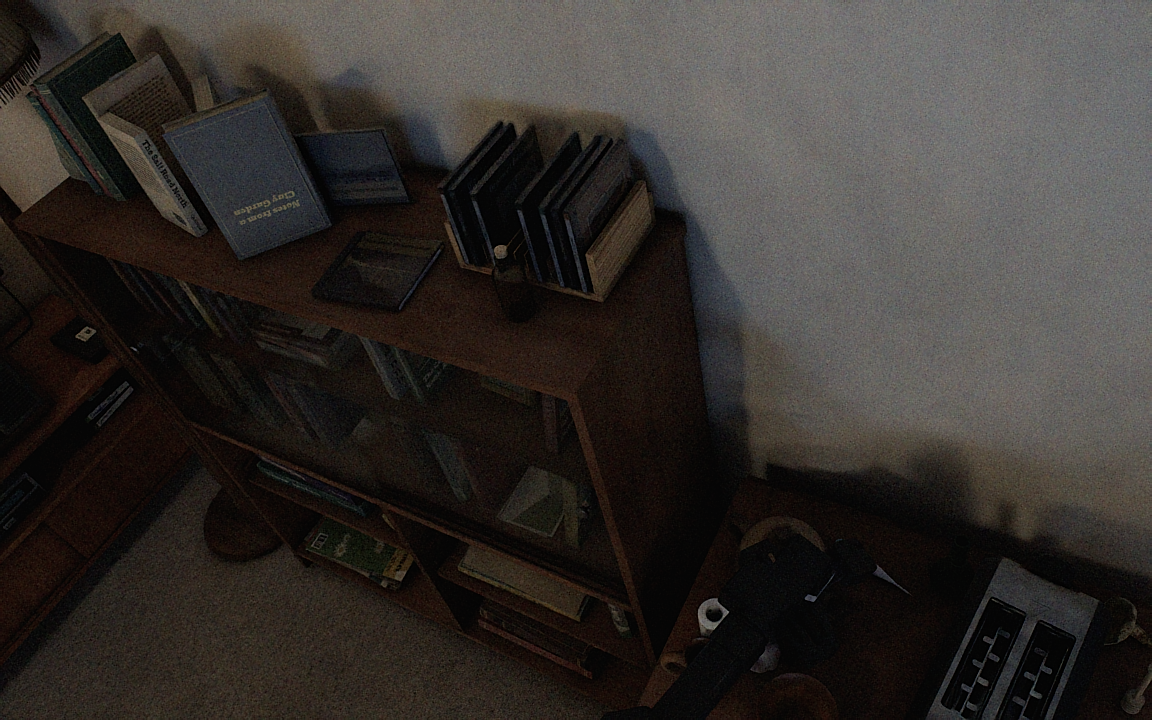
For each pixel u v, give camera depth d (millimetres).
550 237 999
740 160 1028
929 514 1335
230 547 2324
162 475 2422
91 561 2284
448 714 1936
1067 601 982
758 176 1032
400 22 1139
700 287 1221
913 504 1337
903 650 1155
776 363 1258
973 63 814
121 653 2207
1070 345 987
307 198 1220
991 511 1259
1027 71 795
